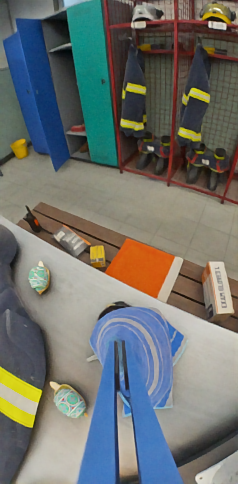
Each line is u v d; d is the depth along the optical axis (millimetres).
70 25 1122
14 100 2457
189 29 1110
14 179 2426
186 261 918
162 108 1923
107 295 388
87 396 264
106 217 1788
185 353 303
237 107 1475
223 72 1310
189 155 1827
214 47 1162
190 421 223
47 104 1780
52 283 411
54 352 315
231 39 1024
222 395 244
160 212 1786
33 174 2444
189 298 806
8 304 344
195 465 146
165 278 860
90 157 2432
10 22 1536
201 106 1336
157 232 1634
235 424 204
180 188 2005
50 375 287
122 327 172
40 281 370
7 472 137
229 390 247
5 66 1985
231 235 1559
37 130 2430
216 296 673
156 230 1649
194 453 183
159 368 187
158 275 872
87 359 301
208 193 1825
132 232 1652
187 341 312
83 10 969
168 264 905
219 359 287
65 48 1485
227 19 725
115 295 387
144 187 2046
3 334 302
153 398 200
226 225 1635
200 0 837
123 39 1322
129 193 1994
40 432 215
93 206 1901
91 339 314
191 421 223
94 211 1853
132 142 2318
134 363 86
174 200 1884
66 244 990
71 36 1217
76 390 271
